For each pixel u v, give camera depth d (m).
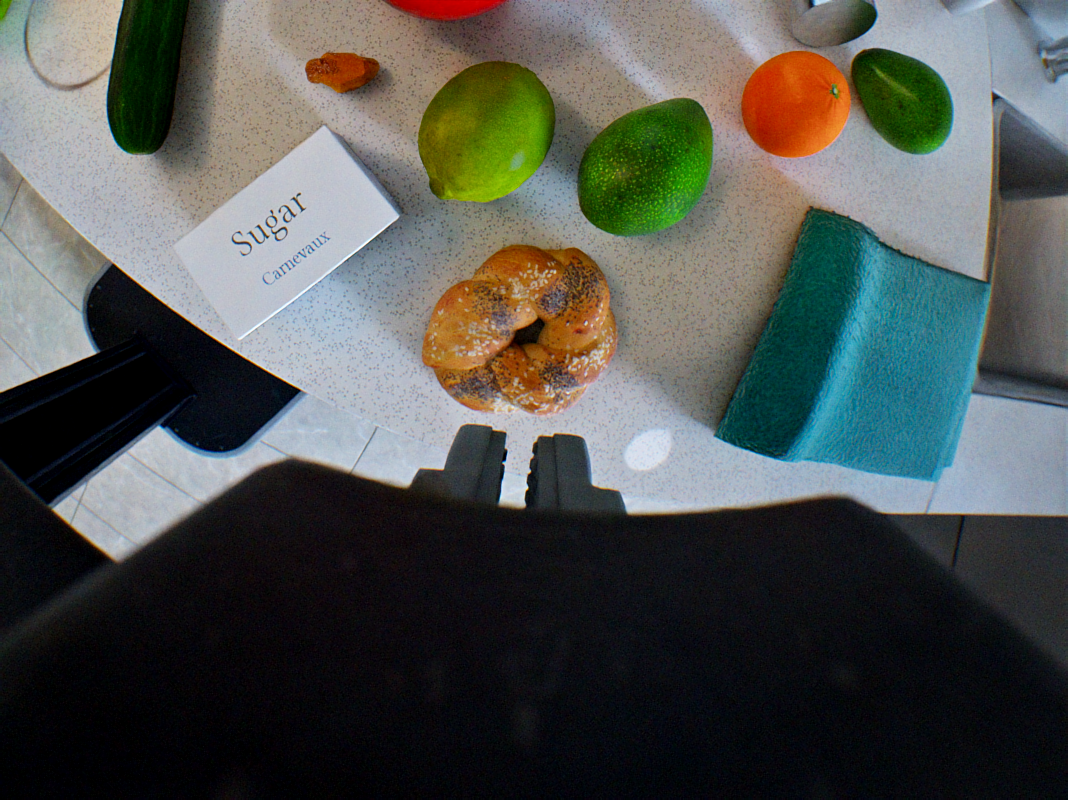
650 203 0.166
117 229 0.199
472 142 0.176
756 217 0.214
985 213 0.201
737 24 0.260
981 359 0.241
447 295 0.186
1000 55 0.257
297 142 0.225
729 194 0.219
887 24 0.264
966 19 0.270
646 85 0.243
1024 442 0.116
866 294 0.160
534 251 0.191
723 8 0.263
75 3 0.249
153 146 0.198
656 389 0.177
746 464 0.152
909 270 0.179
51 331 0.807
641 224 0.169
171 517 0.630
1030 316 0.213
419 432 0.169
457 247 0.208
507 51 0.249
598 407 0.175
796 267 0.186
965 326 0.151
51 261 0.888
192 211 0.207
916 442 0.124
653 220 0.168
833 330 0.151
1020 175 0.281
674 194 0.166
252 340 0.184
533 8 0.259
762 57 0.251
